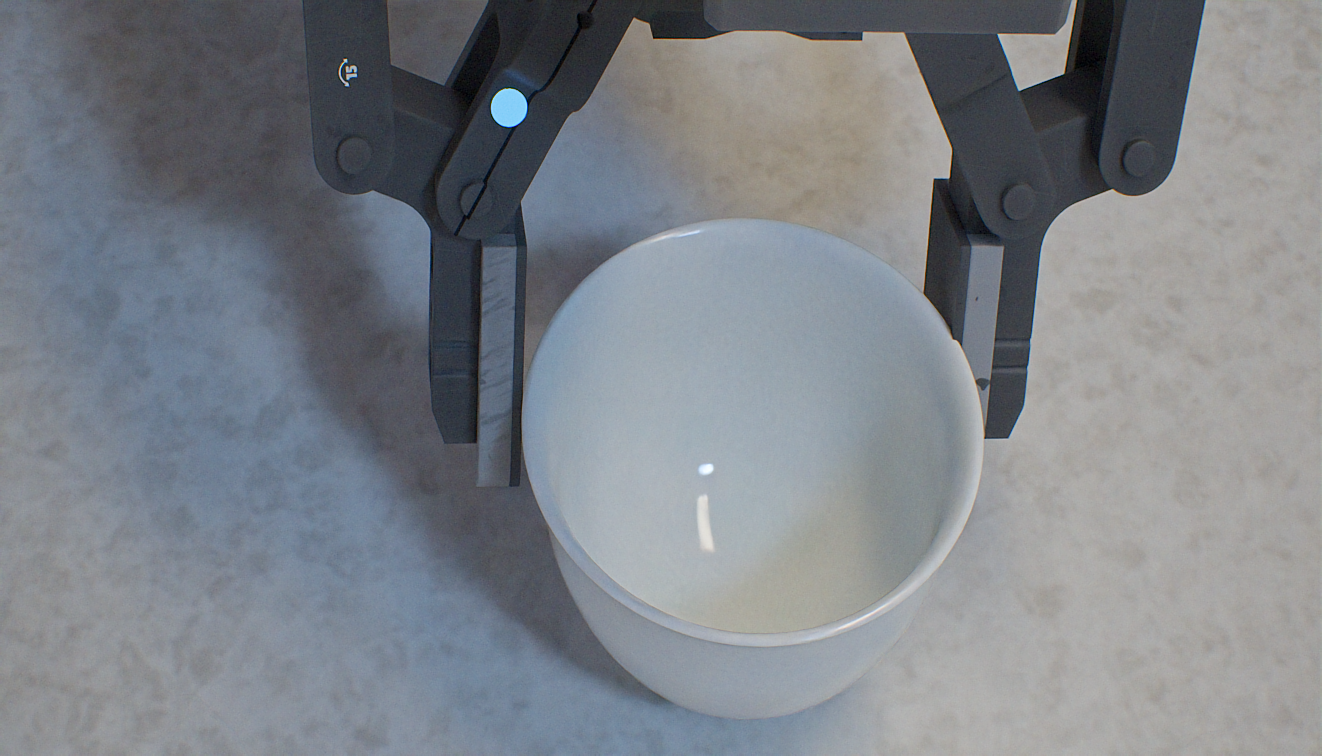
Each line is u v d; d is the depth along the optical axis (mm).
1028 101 447
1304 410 506
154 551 484
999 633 480
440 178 426
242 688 470
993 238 444
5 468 492
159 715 467
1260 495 496
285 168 529
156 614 477
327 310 512
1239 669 478
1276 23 556
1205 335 515
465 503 491
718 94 542
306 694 470
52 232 520
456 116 433
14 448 494
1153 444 502
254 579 482
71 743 464
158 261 517
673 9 420
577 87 417
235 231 521
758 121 539
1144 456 500
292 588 481
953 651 478
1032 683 475
